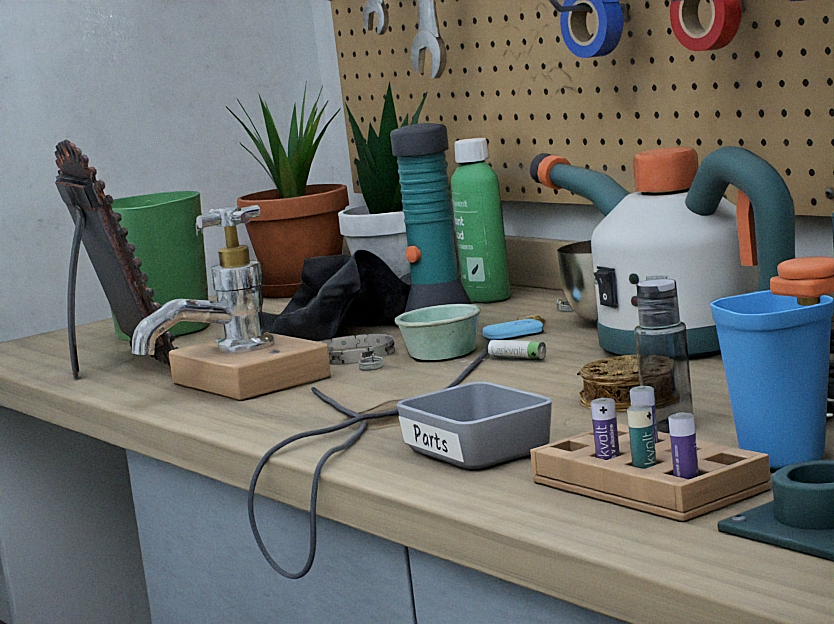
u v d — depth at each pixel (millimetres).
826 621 765
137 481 1383
